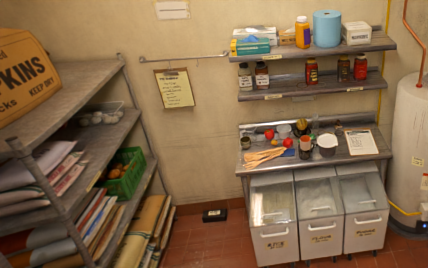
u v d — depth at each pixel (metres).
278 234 2.112
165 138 2.484
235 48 1.879
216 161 2.661
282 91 2.175
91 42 2.058
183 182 2.721
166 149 2.535
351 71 2.413
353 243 2.364
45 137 1.410
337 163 2.236
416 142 2.215
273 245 2.239
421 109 2.082
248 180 2.812
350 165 2.447
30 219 1.503
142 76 2.214
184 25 2.084
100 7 1.964
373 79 2.298
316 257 2.394
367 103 2.587
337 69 2.254
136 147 2.334
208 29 2.118
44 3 1.923
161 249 2.471
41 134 1.393
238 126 2.523
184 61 2.203
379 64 2.425
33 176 1.383
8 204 1.493
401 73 2.491
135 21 2.031
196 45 2.159
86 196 1.832
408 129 2.220
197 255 2.567
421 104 2.068
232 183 2.803
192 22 2.082
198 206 2.880
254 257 2.536
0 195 1.470
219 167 2.697
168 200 2.629
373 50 2.000
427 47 2.410
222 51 2.204
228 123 2.497
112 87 2.224
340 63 2.197
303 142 2.125
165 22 2.059
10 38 1.518
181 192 2.772
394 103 2.623
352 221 2.220
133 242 2.138
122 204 2.115
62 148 1.623
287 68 2.335
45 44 2.033
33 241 1.656
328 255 2.403
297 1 2.107
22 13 1.940
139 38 2.086
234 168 2.725
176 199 2.803
